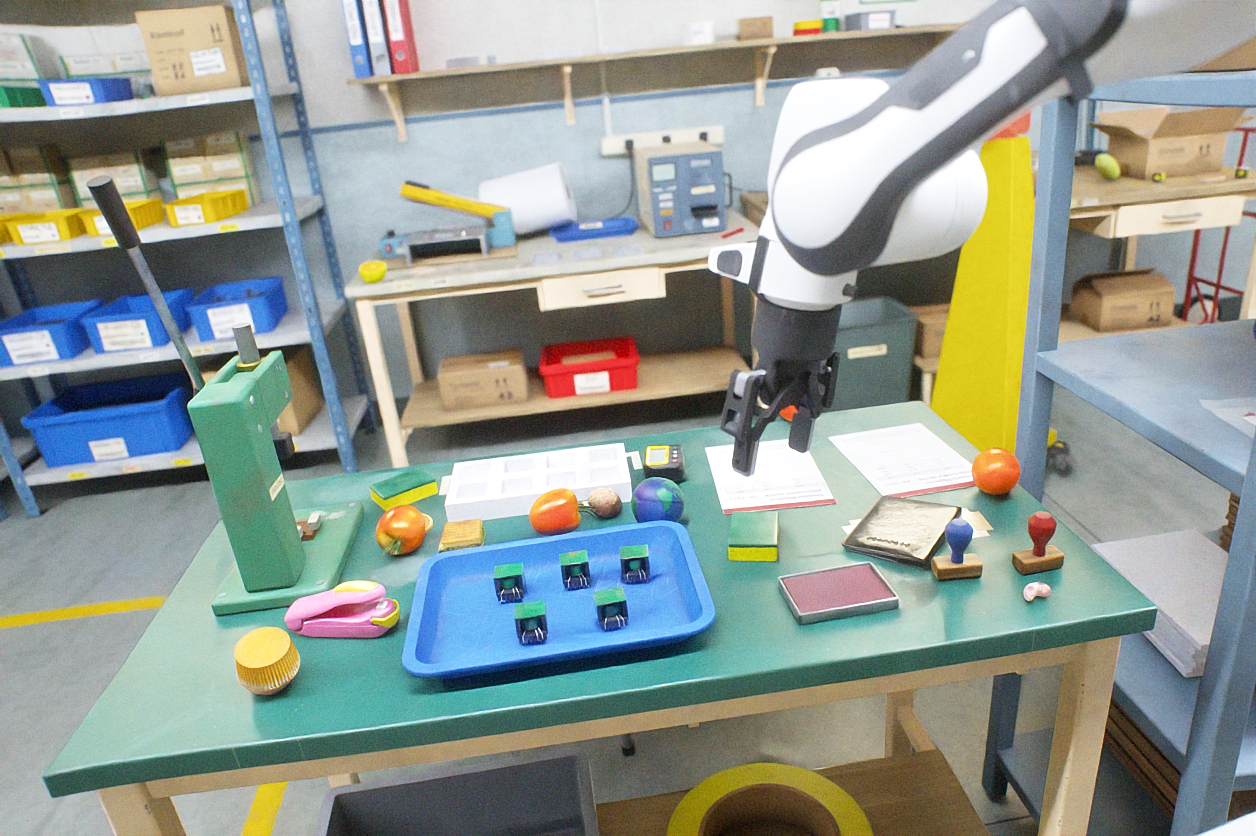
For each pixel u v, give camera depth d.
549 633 0.915
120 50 2.934
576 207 3.328
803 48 3.208
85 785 0.792
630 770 1.724
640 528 1.049
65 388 3.328
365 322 2.710
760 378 0.752
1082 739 0.953
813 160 0.571
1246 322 1.279
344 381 3.480
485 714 0.814
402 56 2.821
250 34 2.555
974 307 2.467
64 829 1.699
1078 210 2.757
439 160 3.204
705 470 1.245
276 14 2.932
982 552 0.990
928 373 3.091
